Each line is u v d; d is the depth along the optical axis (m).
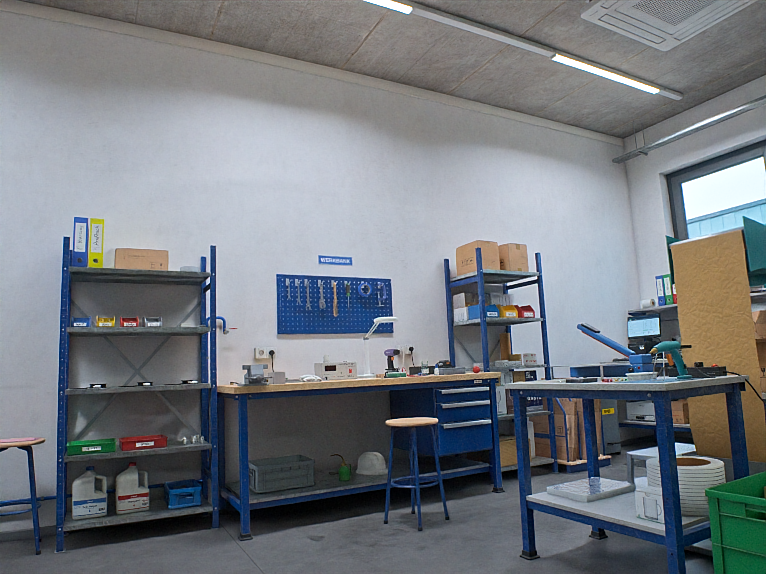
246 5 3.772
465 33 4.224
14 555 2.848
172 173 3.887
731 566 1.778
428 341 4.708
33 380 3.300
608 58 4.644
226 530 3.263
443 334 4.792
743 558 1.744
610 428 5.151
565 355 5.454
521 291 5.296
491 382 4.051
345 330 4.332
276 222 4.210
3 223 3.340
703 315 2.551
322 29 4.097
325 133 4.525
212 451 3.359
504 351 4.944
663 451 1.968
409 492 4.087
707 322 2.535
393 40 4.281
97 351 3.496
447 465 4.048
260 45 4.261
